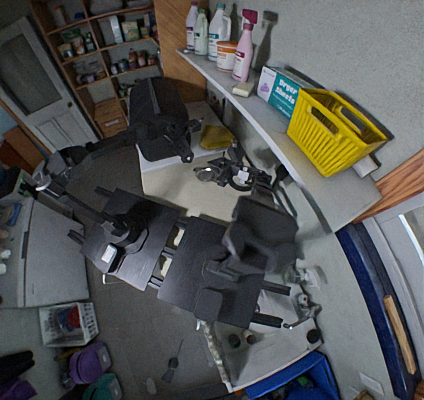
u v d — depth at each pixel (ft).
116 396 2.426
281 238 0.608
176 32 2.276
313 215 1.789
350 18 0.513
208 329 1.916
